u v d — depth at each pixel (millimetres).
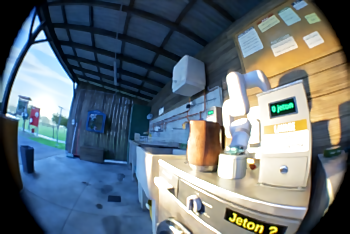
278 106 187
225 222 159
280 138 174
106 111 3575
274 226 71
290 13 322
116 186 1632
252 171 301
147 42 1759
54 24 815
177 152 1378
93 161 2828
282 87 178
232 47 963
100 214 750
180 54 1961
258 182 193
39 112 3096
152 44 1737
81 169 1881
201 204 240
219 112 930
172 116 1907
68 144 2690
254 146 284
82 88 3230
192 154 372
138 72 2723
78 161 2346
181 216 306
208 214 208
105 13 1087
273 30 522
